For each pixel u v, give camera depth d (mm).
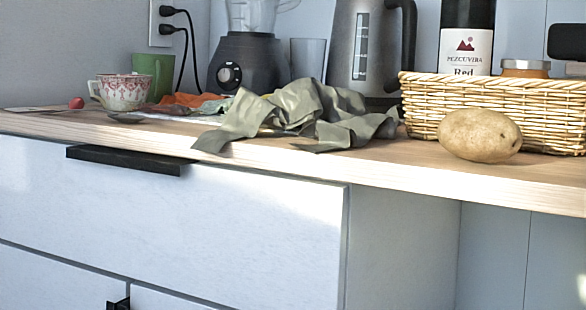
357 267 684
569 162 645
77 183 838
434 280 1002
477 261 1139
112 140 781
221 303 722
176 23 1316
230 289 715
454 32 807
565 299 1064
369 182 604
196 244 737
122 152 788
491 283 1128
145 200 776
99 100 966
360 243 686
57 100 1053
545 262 1079
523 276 1099
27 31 989
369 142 734
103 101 966
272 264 683
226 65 1161
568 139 675
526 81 681
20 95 987
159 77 1090
